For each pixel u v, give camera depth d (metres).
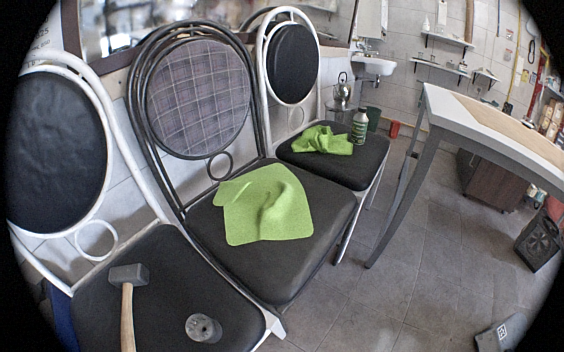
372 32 1.304
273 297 0.295
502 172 0.768
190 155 0.460
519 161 0.212
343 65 1.388
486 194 0.914
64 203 0.191
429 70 1.393
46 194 0.150
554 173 0.131
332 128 0.853
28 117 0.088
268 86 0.622
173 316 0.231
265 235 0.400
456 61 1.153
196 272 0.313
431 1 0.968
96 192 0.264
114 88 0.288
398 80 1.665
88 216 0.256
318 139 0.666
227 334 0.222
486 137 0.263
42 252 0.177
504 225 0.770
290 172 0.594
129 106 0.289
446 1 0.867
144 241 0.358
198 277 0.305
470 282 0.567
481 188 0.933
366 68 1.457
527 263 0.445
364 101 2.046
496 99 1.015
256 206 0.476
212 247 0.380
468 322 0.408
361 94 2.022
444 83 1.353
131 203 0.462
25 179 0.100
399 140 1.845
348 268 0.781
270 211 0.435
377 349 0.457
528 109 0.751
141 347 0.162
